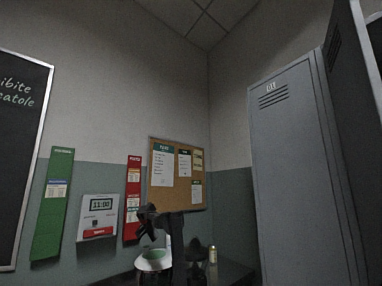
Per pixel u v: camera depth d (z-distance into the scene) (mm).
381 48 611
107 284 957
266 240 693
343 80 453
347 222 504
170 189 1344
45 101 934
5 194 786
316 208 568
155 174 1281
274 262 658
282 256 637
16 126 848
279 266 641
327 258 531
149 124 1345
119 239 1063
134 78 1329
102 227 888
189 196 1454
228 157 1540
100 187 1045
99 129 1099
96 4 1235
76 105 1039
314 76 622
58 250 833
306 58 653
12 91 862
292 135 659
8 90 853
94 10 1218
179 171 1431
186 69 1735
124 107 1235
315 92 613
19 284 771
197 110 1735
